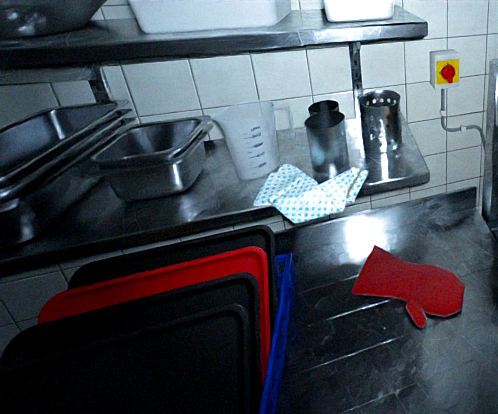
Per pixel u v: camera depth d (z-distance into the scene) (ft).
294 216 1.972
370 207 3.528
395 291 2.857
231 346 1.973
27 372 1.728
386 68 3.089
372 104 2.696
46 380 1.740
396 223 3.618
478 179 3.894
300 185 2.104
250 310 2.187
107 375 1.803
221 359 1.944
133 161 1.857
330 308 2.769
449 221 3.710
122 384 1.809
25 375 1.725
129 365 1.837
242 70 2.696
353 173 2.213
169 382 1.859
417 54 3.144
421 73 3.220
